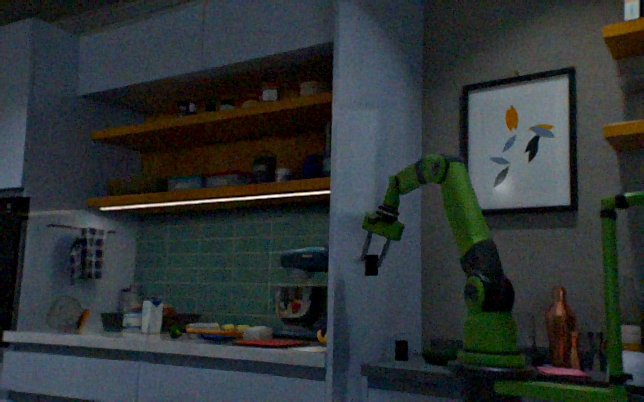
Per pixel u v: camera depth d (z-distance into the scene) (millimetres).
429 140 2313
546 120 2086
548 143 2074
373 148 2000
